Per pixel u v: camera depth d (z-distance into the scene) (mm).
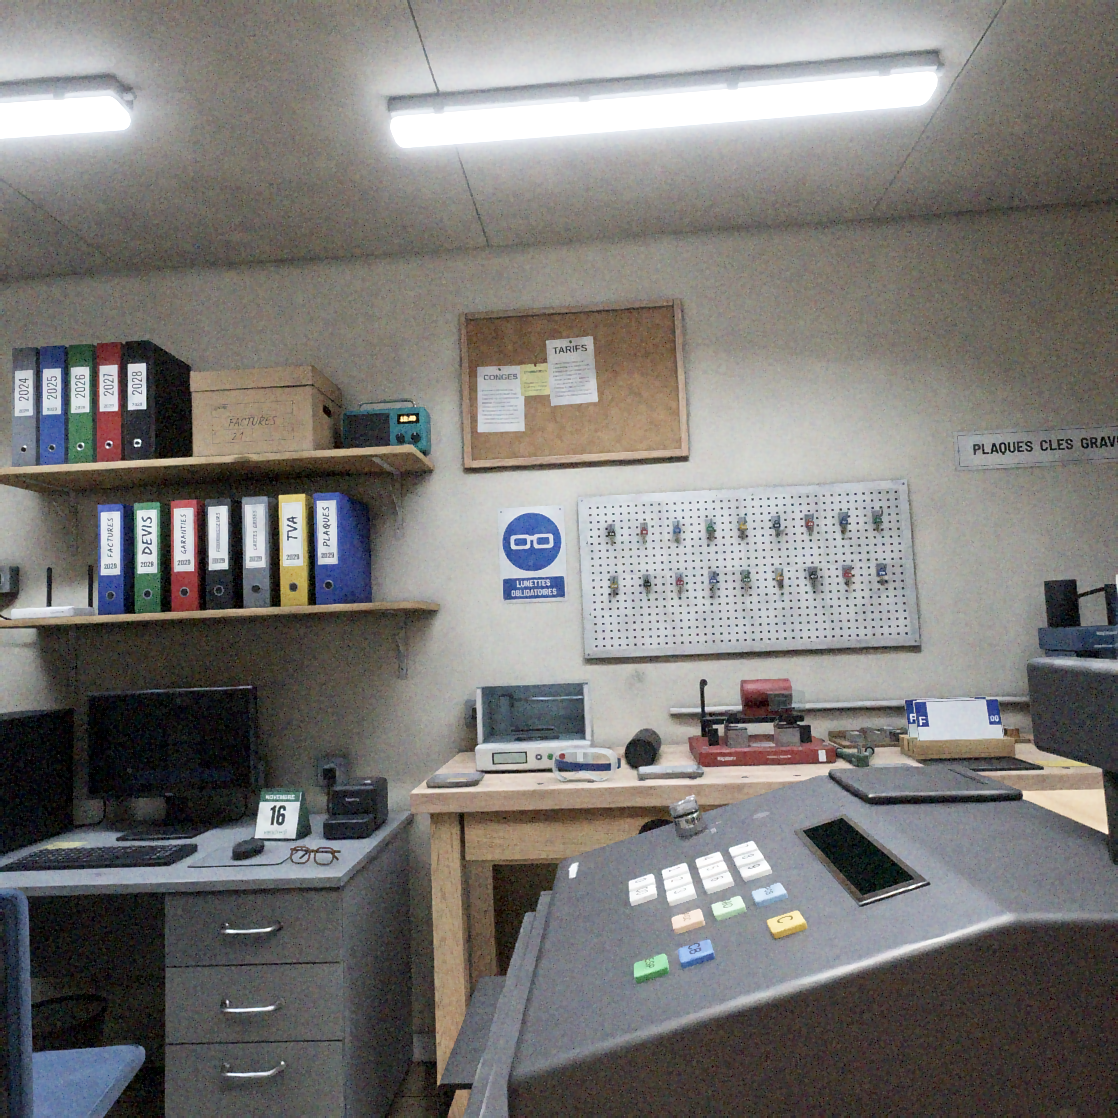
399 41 1812
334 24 1756
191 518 2468
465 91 1986
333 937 1965
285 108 2022
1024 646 2574
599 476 2697
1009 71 2010
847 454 2652
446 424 2742
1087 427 2610
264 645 2724
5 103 1913
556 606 2673
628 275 2741
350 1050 1997
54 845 2399
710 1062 407
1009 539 2601
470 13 1740
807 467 2657
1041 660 544
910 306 2675
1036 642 2572
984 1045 400
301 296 2807
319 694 2700
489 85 1968
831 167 2391
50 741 2520
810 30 1836
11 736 2361
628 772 2150
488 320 2745
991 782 675
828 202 2590
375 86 1955
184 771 2499
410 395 2757
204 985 1975
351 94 1980
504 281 2766
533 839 2037
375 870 2259
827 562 2614
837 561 2613
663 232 2735
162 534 2485
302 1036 1952
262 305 2813
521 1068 417
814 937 450
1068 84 2072
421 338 2769
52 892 1994
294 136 2134
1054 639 2329
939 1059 400
